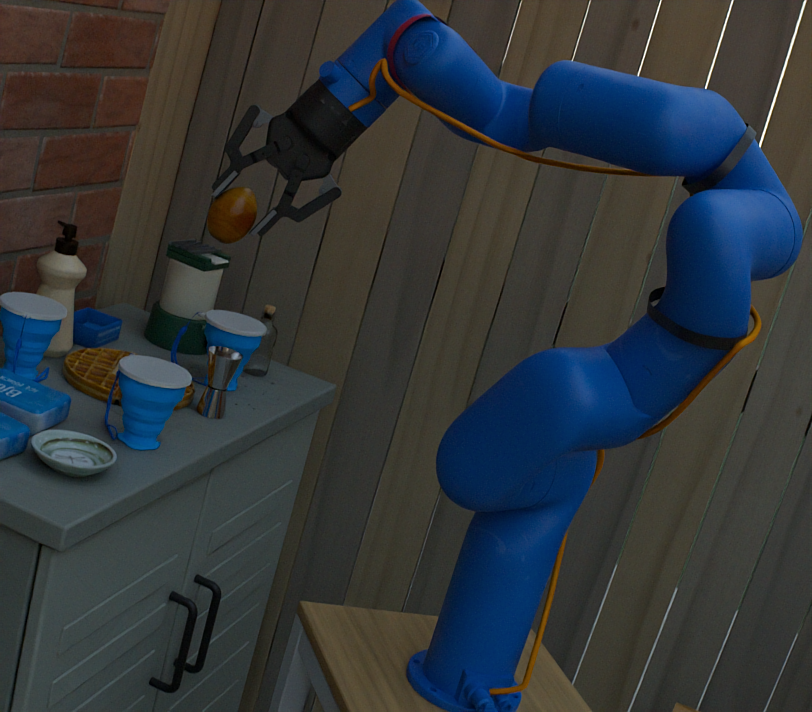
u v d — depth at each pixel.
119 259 2.086
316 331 2.142
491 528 1.332
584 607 2.077
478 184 2.020
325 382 2.017
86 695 1.533
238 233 1.436
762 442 1.950
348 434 2.154
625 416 1.212
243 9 2.089
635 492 2.021
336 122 1.390
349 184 2.084
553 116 1.237
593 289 1.992
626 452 2.016
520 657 1.385
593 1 1.918
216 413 1.730
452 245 2.048
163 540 1.604
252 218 1.440
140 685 1.693
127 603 1.553
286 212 1.433
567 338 2.016
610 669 2.082
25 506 1.329
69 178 1.859
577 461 1.305
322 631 1.438
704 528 1.998
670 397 1.213
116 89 1.894
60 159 1.818
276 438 1.876
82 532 1.352
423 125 2.031
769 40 1.850
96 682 1.549
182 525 1.647
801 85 1.848
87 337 1.845
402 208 2.064
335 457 2.168
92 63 1.805
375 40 1.379
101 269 2.046
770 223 1.169
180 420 1.691
